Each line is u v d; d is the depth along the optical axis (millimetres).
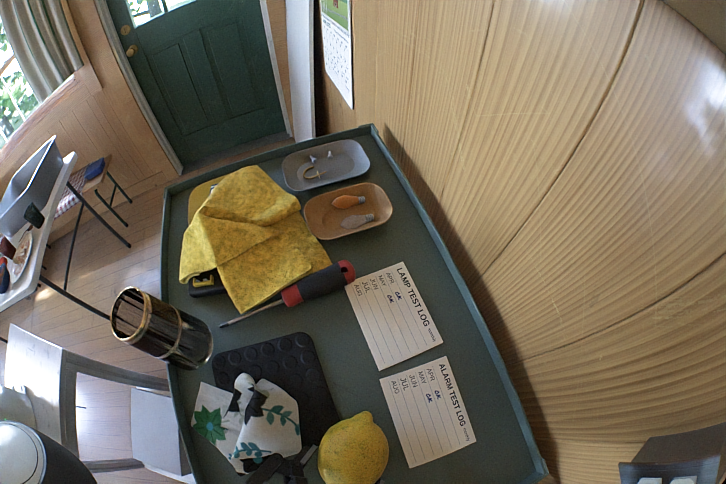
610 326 165
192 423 273
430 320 356
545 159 203
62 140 957
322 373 323
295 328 355
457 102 298
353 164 497
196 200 461
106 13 617
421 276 391
